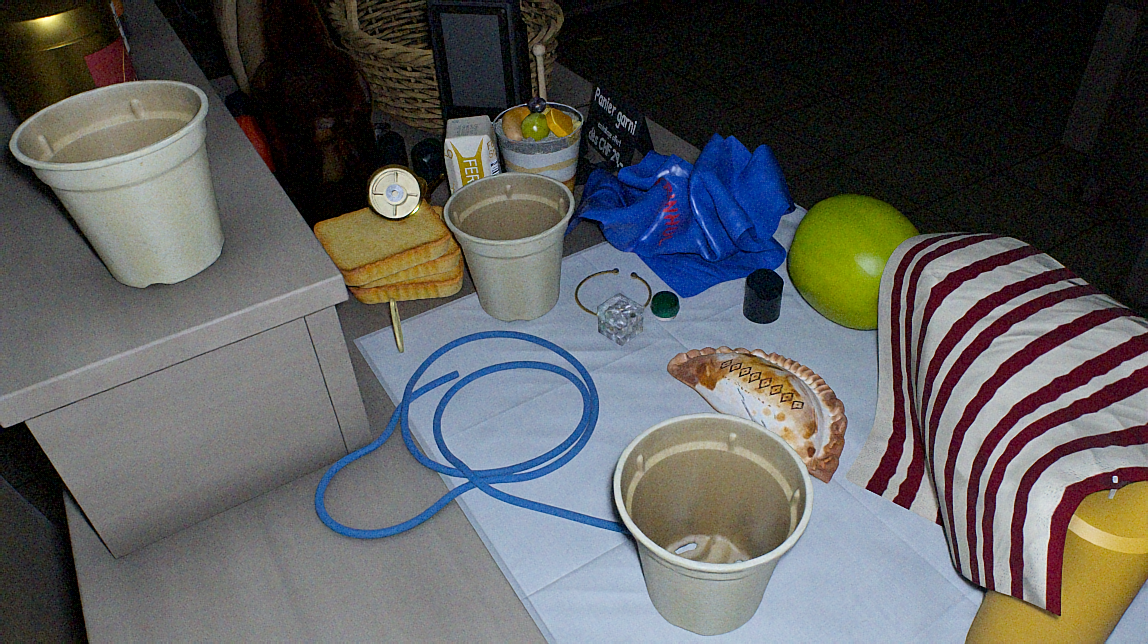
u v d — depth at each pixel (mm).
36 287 454
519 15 726
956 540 408
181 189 423
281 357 470
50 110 433
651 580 418
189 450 469
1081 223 2039
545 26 842
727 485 449
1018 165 2266
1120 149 1904
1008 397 405
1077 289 471
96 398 423
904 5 3246
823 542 470
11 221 510
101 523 463
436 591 457
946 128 2447
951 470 413
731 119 2547
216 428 471
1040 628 355
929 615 432
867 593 444
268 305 437
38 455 1584
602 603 446
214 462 483
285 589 462
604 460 524
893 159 2318
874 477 503
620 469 408
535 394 572
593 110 840
